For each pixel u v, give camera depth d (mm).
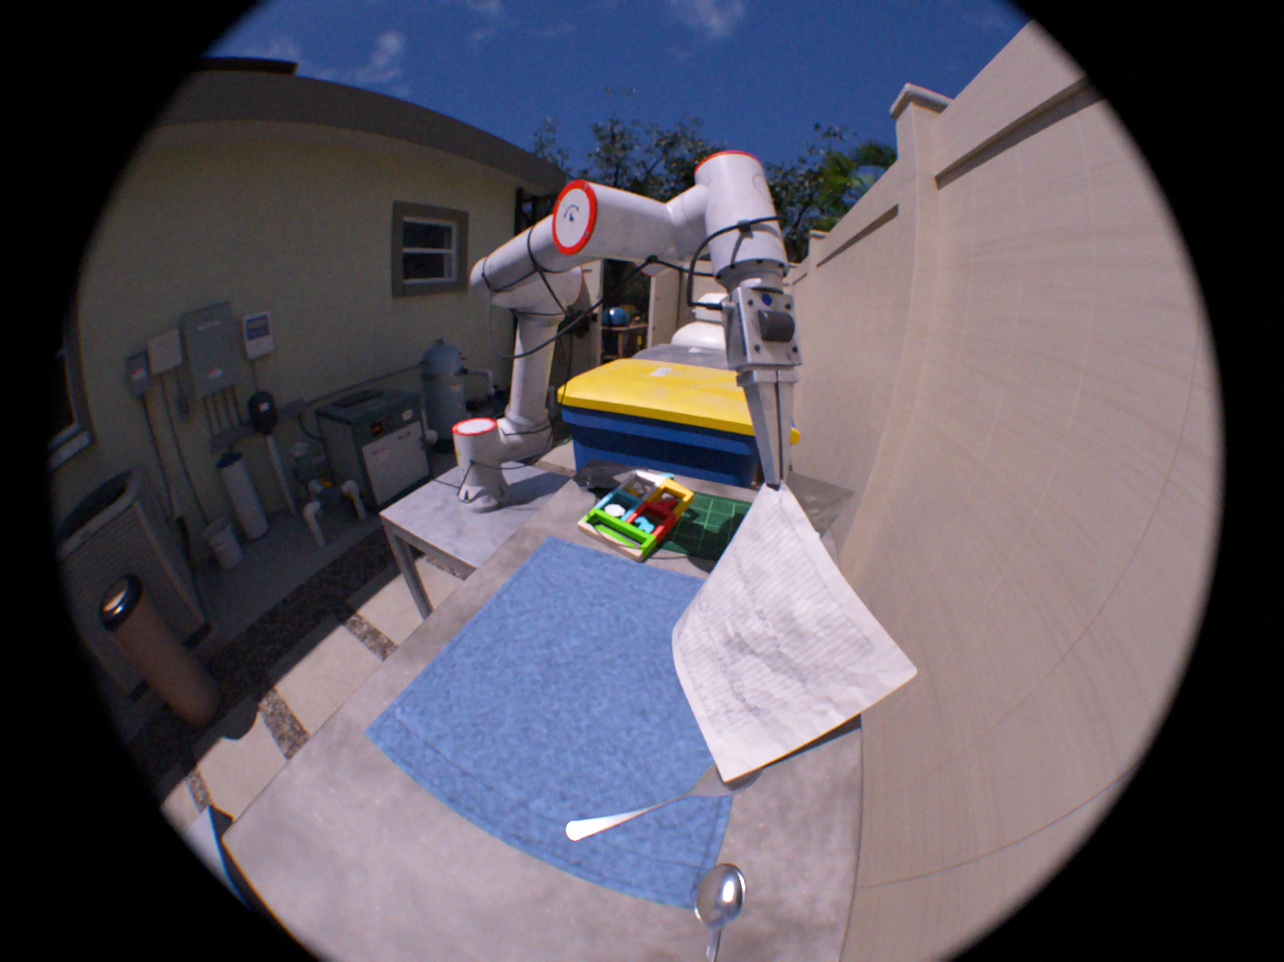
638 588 522
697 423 965
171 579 555
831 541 642
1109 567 98
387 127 1468
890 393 644
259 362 1525
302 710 745
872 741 404
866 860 212
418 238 4101
